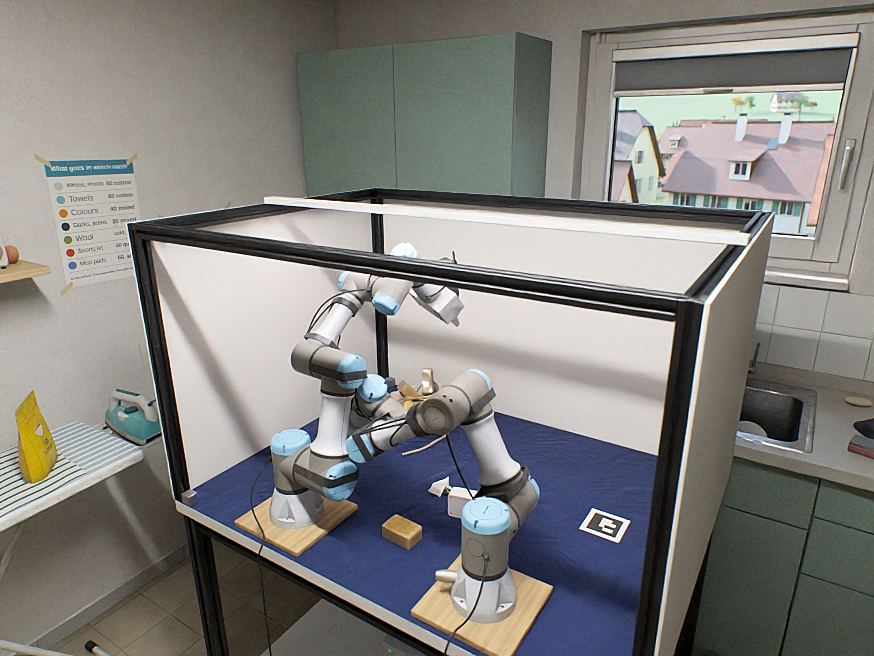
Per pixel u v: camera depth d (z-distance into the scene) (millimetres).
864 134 1967
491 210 1771
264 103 2595
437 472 1625
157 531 2504
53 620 2190
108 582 2352
